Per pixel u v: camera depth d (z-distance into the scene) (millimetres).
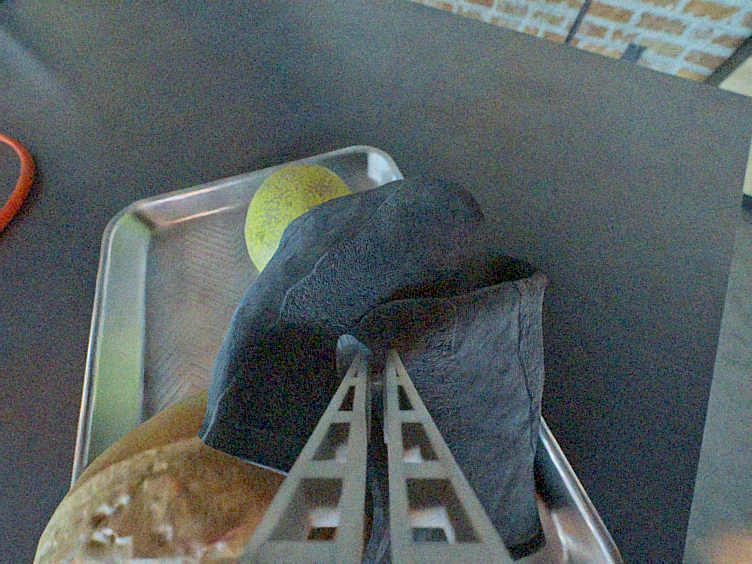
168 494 79
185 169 263
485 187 248
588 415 161
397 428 64
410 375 108
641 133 280
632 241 218
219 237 224
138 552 73
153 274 208
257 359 94
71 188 253
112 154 274
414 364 105
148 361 178
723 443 875
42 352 182
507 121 292
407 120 295
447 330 99
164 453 86
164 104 314
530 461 127
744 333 1039
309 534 88
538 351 121
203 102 315
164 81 337
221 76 340
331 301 101
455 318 97
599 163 260
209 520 77
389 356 94
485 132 284
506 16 1521
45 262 216
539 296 116
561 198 240
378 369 87
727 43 1146
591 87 320
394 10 424
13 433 160
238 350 94
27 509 144
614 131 282
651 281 202
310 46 374
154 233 223
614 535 136
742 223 1281
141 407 164
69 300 200
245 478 83
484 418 117
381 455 99
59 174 262
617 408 163
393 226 104
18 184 246
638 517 140
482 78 332
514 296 106
